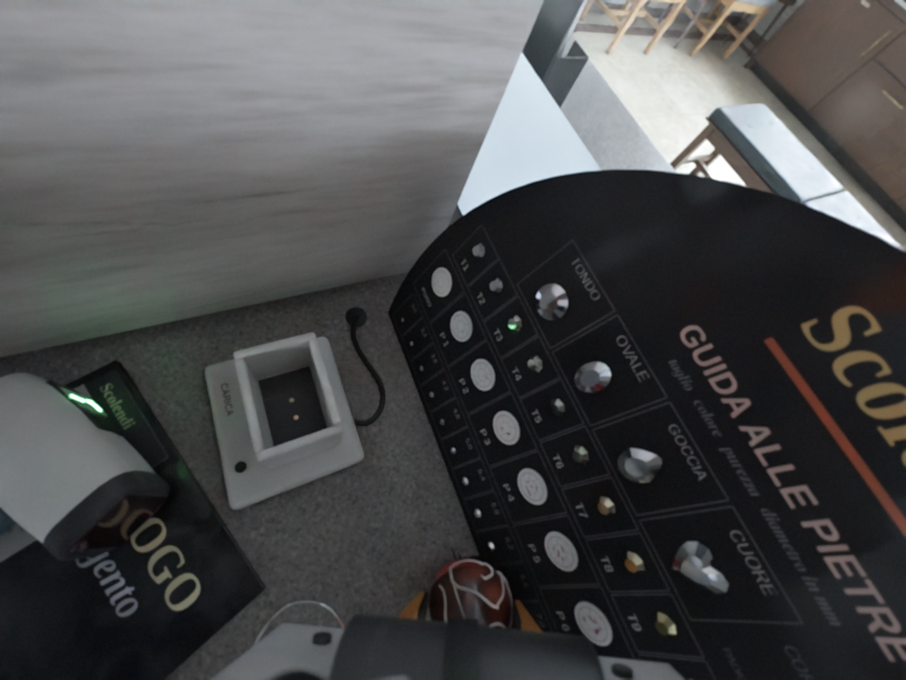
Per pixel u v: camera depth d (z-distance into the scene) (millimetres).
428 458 274
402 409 284
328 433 212
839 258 122
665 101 2713
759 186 1821
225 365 255
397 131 183
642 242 166
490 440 239
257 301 267
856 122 2842
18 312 193
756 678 146
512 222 215
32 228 157
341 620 221
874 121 2762
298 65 140
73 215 158
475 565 221
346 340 296
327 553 234
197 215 182
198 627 199
